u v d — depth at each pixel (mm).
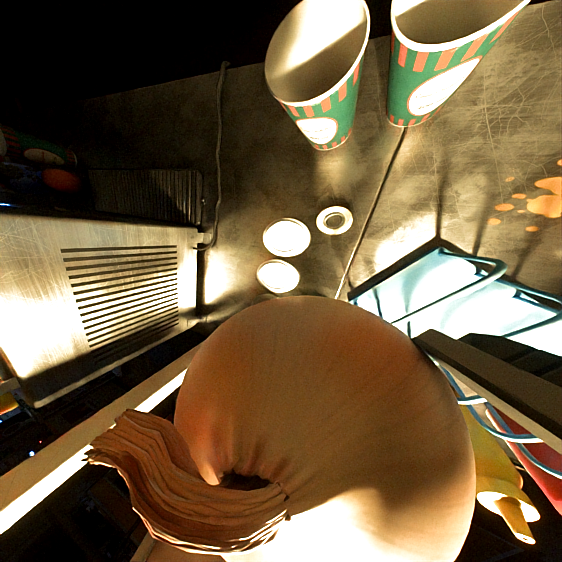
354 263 309
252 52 1024
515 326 239
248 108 297
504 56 189
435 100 184
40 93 1806
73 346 267
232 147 327
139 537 1788
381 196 266
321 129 214
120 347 332
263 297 392
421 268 259
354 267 311
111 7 985
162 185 399
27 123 542
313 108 175
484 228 234
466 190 230
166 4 938
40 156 451
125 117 397
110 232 259
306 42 173
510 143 205
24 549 2507
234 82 293
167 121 361
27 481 179
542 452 223
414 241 267
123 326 323
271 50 166
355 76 160
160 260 343
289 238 330
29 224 193
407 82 165
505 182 215
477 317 252
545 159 199
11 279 195
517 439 163
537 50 180
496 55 190
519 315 234
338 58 186
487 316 247
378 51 222
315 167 287
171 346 1744
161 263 347
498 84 195
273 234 340
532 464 222
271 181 320
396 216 266
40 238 203
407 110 200
